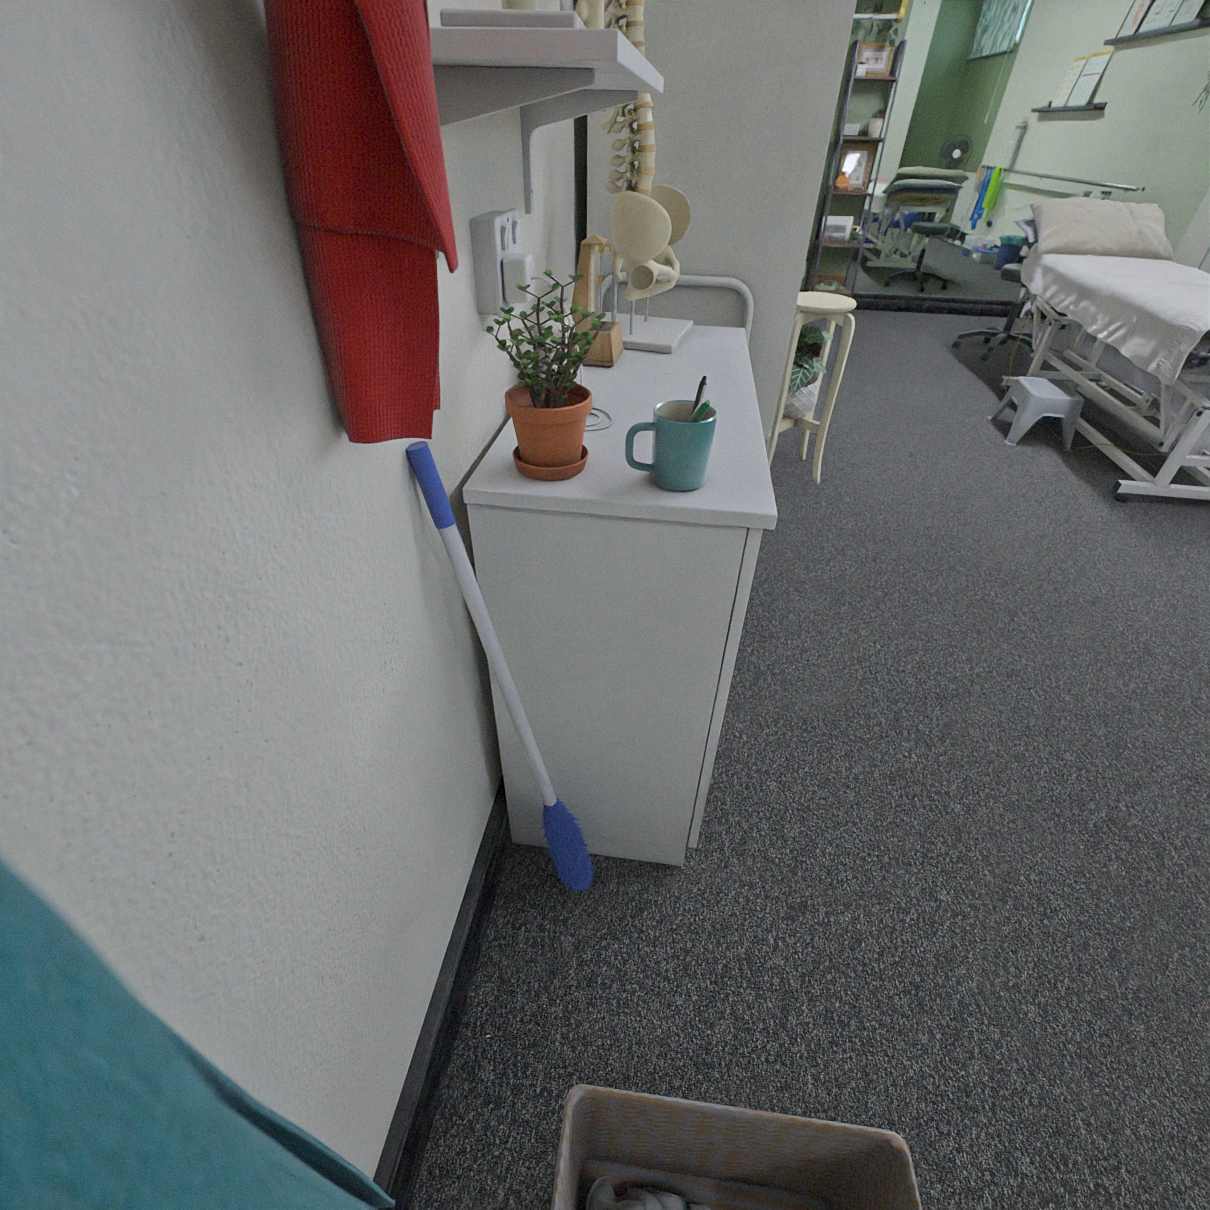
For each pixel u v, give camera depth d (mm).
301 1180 287
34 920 102
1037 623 1957
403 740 757
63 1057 90
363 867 681
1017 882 1277
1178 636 1920
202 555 398
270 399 449
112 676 341
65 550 307
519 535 829
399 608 707
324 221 434
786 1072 1012
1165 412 2618
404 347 500
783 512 2489
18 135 268
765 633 1890
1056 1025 1074
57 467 299
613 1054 1027
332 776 593
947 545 2316
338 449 546
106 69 304
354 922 672
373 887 712
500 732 1096
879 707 1657
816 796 1432
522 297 853
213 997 452
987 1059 1032
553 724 1063
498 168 895
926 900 1244
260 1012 513
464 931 1048
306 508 507
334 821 606
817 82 1261
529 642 950
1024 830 1373
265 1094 533
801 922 1204
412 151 379
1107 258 3289
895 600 2037
